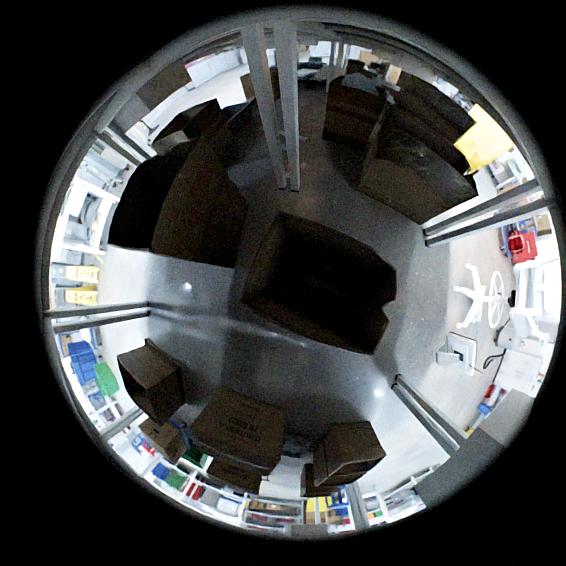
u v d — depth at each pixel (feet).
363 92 1.145
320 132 2.792
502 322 2.271
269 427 1.620
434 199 1.666
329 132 2.470
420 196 1.825
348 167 2.676
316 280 2.274
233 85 3.468
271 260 1.743
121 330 2.339
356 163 2.690
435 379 2.244
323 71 2.225
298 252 2.476
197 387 2.274
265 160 2.698
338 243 1.493
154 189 1.411
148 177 1.182
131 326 2.367
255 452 1.007
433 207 1.843
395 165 1.546
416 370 2.298
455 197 1.305
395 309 2.430
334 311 2.384
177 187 0.852
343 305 2.352
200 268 2.503
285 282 2.436
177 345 2.363
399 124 1.347
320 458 1.673
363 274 2.320
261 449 1.097
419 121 1.057
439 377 2.243
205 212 1.394
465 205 2.664
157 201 1.575
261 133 2.803
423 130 1.175
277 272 2.432
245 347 2.384
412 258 2.508
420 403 1.317
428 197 1.720
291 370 2.348
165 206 0.799
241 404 1.972
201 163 1.026
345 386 2.307
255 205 2.596
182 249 1.152
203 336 2.393
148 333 2.367
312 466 1.876
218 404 1.725
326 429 2.187
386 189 2.159
